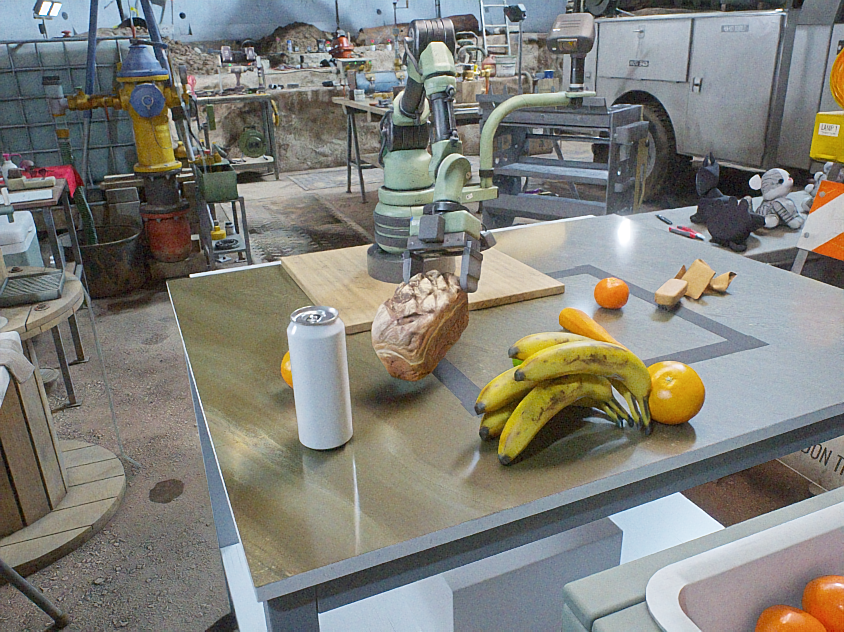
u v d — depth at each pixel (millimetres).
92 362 3213
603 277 1385
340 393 809
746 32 4468
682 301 1251
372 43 12203
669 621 559
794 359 1020
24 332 1774
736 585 621
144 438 2575
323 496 750
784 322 1149
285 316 1243
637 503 817
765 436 858
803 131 4241
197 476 2338
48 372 2965
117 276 4034
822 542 653
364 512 722
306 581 648
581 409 905
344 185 6873
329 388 797
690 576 605
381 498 743
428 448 831
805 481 2206
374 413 912
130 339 3452
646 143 3297
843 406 905
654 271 1411
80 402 2841
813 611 629
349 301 1253
